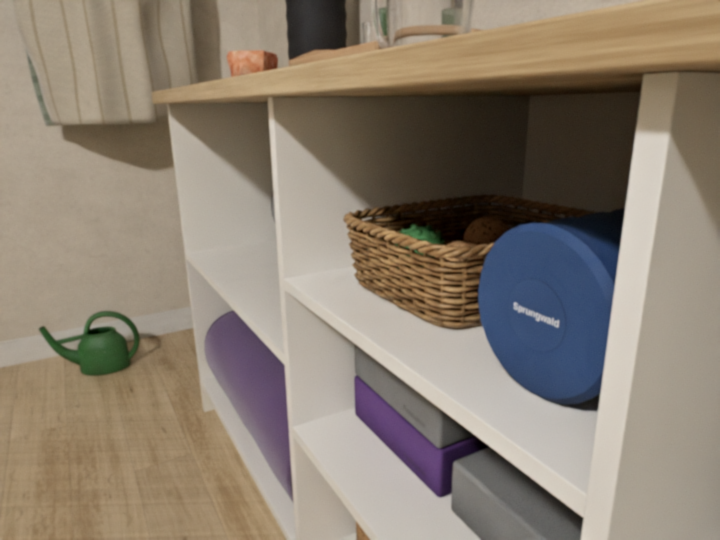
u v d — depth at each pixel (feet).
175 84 5.678
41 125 5.733
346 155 2.533
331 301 2.223
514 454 1.279
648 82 0.853
